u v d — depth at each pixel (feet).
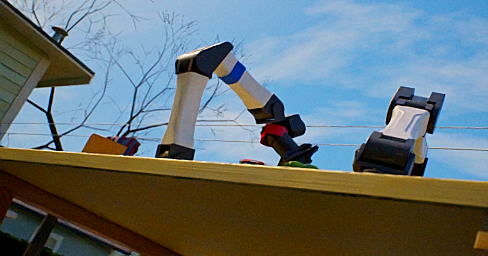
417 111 3.610
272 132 5.080
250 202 2.922
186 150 4.488
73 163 3.645
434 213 2.132
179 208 3.705
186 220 4.028
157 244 5.841
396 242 2.692
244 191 2.759
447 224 2.199
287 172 2.537
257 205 2.931
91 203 4.793
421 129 3.593
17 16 19.154
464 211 2.006
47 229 42.770
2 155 4.310
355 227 2.689
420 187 2.112
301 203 2.617
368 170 2.879
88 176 3.734
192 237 4.664
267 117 5.109
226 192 2.896
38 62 20.632
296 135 5.278
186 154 4.454
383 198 2.182
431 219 2.208
